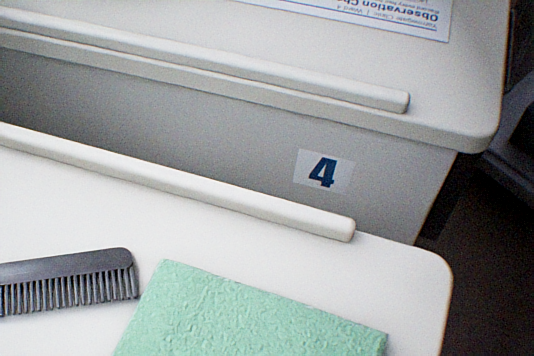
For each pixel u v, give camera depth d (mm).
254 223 507
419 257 485
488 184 1506
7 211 524
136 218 515
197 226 508
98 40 599
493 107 549
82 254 495
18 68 676
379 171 621
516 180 1343
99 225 513
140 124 683
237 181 705
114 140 719
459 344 1324
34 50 634
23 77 685
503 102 1445
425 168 597
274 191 697
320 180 659
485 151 1383
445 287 472
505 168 1359
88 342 467
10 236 513
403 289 473
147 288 479
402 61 579
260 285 481
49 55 633
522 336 1323
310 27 605
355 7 614
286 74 559
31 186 535
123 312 477
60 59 633
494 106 550
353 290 475
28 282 487
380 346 443
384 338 446
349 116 568
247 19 614
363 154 610
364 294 473
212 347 450
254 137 642
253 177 691
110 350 463
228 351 448
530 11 1105
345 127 591
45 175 539
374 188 642
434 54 582
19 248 507
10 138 543
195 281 474
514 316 1345
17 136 541
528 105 1424
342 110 565
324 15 610
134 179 526
